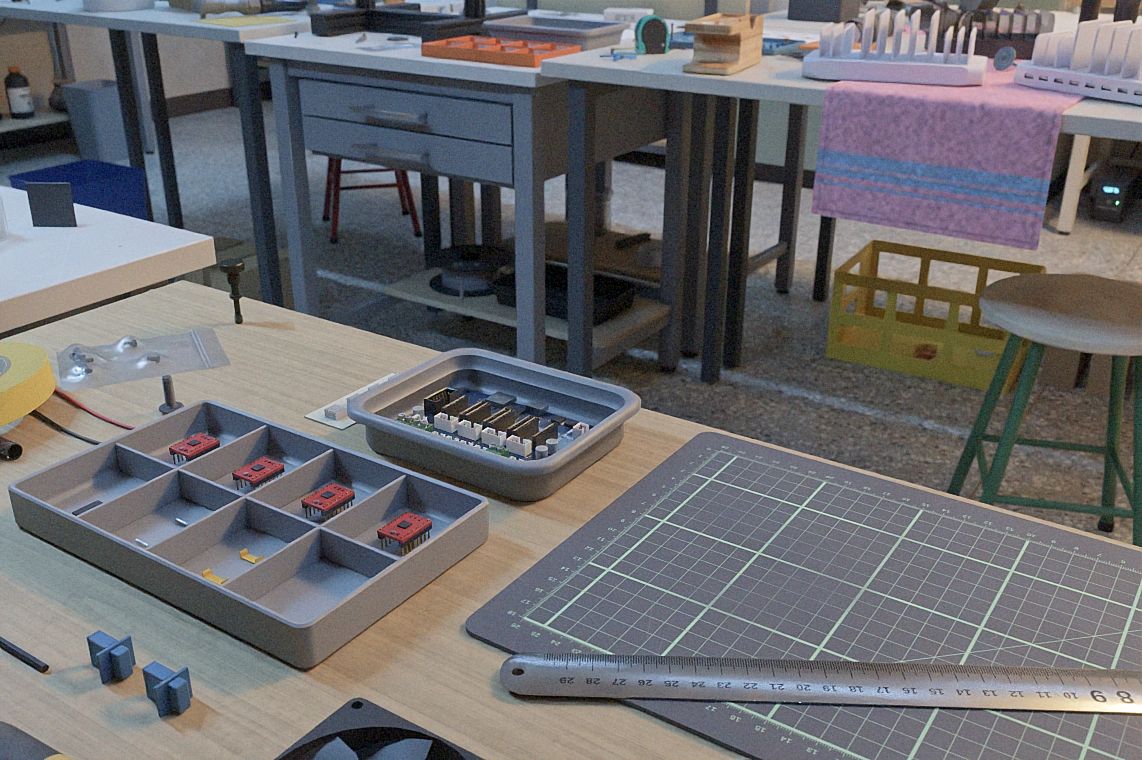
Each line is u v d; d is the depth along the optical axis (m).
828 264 3.003
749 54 1.734
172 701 0.411
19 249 0.935
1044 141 1.419
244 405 0.657
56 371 0.702
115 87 4.455
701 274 2.602
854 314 2.612
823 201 1.611
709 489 0.563
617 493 0.563
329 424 0.632
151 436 0.587
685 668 0.432
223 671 0.435
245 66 2.250
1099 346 1.565
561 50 1.916
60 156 4.636
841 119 1.556
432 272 2.734
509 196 4.065
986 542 0.518
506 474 0.551
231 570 0.492
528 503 0.554
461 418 0.613
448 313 2.956
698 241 2.557
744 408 2.425
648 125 2.319
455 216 2.798
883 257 3.413
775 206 3.951
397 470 0.541
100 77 5.030
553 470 0.541
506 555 0.511
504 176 1.972
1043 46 1.551
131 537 0.517
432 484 0.531
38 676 0.432
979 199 1.488
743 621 0.462
